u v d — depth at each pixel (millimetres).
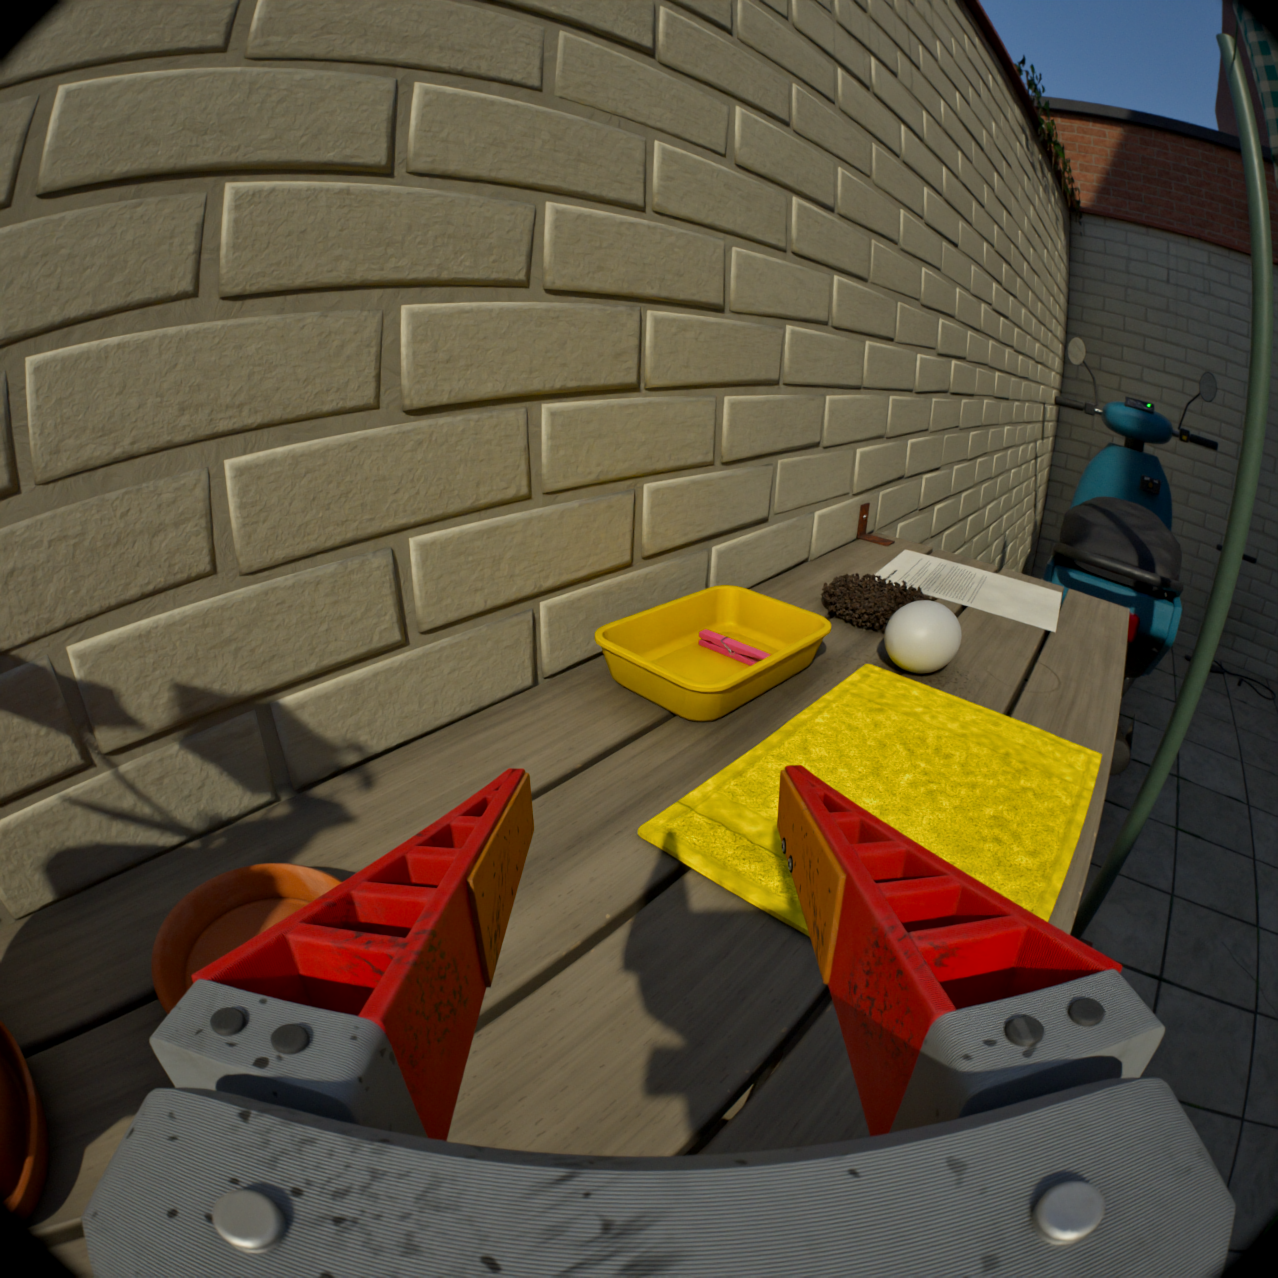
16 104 104
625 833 367
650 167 441
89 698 256
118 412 234
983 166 1067
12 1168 82
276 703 356
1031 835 353
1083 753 432
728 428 622
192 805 321
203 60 178
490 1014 256
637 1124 204
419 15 251
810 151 587
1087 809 371
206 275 245
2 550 200
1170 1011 856
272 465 313
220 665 319
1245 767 1588
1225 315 1889
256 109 217
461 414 402
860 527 937
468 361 388
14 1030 155
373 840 344
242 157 226
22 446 196
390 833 351
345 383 332
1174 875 1214
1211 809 1420
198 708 313
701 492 619
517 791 133
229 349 271
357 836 346
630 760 433
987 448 1514
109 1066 168
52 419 205
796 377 692
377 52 248
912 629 524
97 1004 196
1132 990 52
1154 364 2246
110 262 199
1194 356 2084
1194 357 2086
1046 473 2655
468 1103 206
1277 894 1048
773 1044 241
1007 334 1460
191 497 282
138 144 177
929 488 1178
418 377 365
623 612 585
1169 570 996
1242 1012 779
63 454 216
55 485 218
